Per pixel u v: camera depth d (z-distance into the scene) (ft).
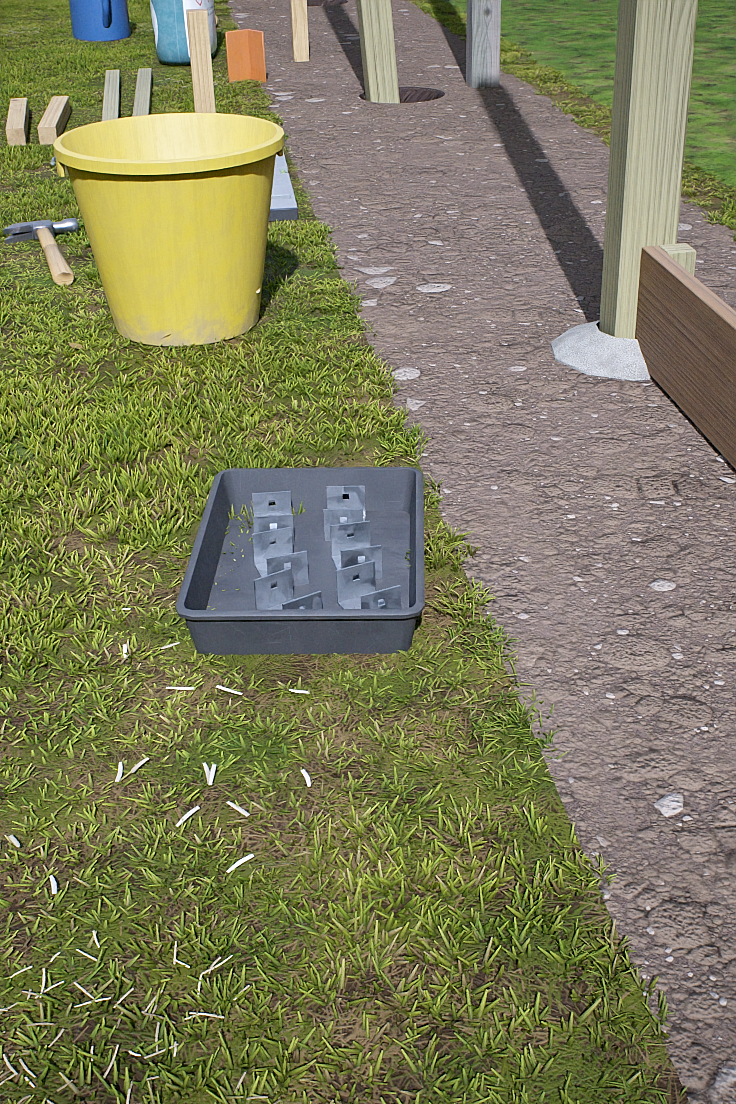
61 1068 2.714
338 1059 2.700
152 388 5.814
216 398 5.700
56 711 3.787
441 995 2.828
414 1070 2.683
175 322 6.237
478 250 7.556
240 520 4.742
